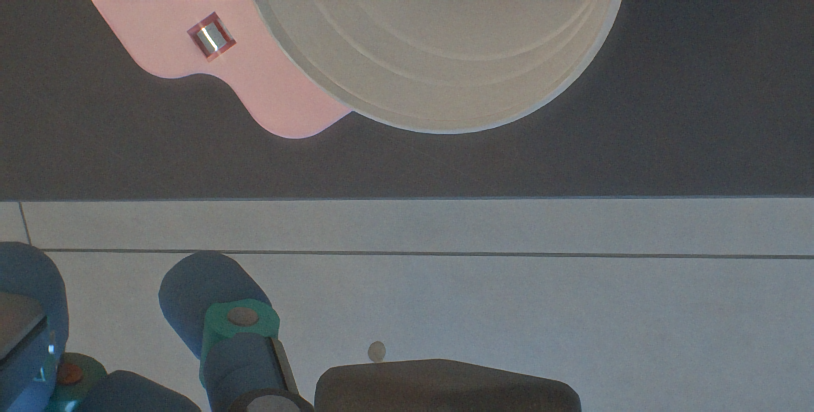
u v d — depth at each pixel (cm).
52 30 44.2
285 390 23.6
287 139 42.8
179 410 22.7
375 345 15.3
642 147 39.0
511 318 136.0
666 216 126.6
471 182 41.2
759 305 126.8
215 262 26.5
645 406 134.7
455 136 40.8
